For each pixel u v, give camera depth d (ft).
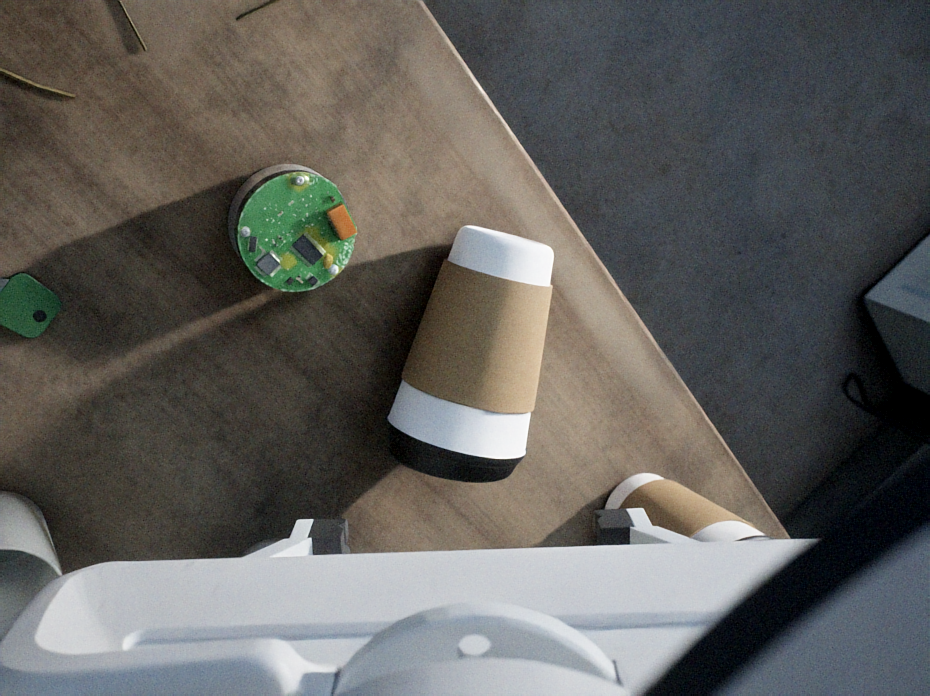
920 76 5.595
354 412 1.556
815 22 5.187
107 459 1.425
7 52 1.193
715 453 1.896
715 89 5.093
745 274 5.610
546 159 4.856
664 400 1.798
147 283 1.358
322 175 1.400
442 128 1.445
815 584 0.196
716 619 0.202
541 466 1.741
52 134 1.245
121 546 1.482
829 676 0.177
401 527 1.670
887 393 6.434
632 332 1.714
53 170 1.260
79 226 1.296
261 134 1.346
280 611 0.708
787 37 5.152
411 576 0.755
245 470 1.517
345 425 1.558
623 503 1.766
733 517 1.634
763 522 2.019
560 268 1.610
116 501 1.453
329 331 1.490
